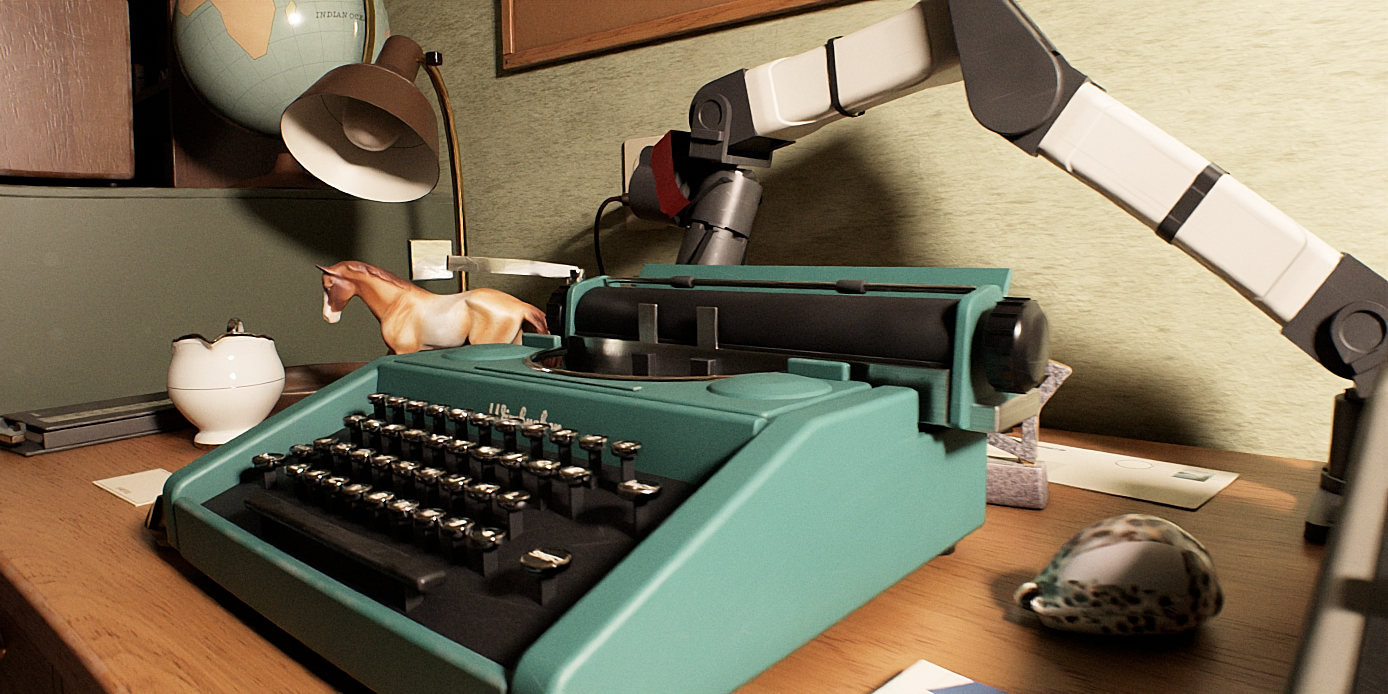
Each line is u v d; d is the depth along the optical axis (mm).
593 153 1117
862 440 346
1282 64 628
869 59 647
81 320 881
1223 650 333
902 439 373
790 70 683
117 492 558
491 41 1227
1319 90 614
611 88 1084
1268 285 507
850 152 878
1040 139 573
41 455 663
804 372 415
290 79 1102
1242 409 675
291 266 1069
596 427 377
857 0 855
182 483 413
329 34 1106
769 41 926
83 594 391
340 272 731
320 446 417
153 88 1415
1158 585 334
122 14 887
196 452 682
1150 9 686
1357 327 473
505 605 289
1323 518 457
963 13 581
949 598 396
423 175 885
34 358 848
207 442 688
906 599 395
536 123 1182
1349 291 478
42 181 882
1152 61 690
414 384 468
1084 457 643
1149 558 340
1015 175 774
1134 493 550
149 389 943
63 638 353
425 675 264
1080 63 728
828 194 899
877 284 439
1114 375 737
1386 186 594
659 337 506
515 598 292
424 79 1342
